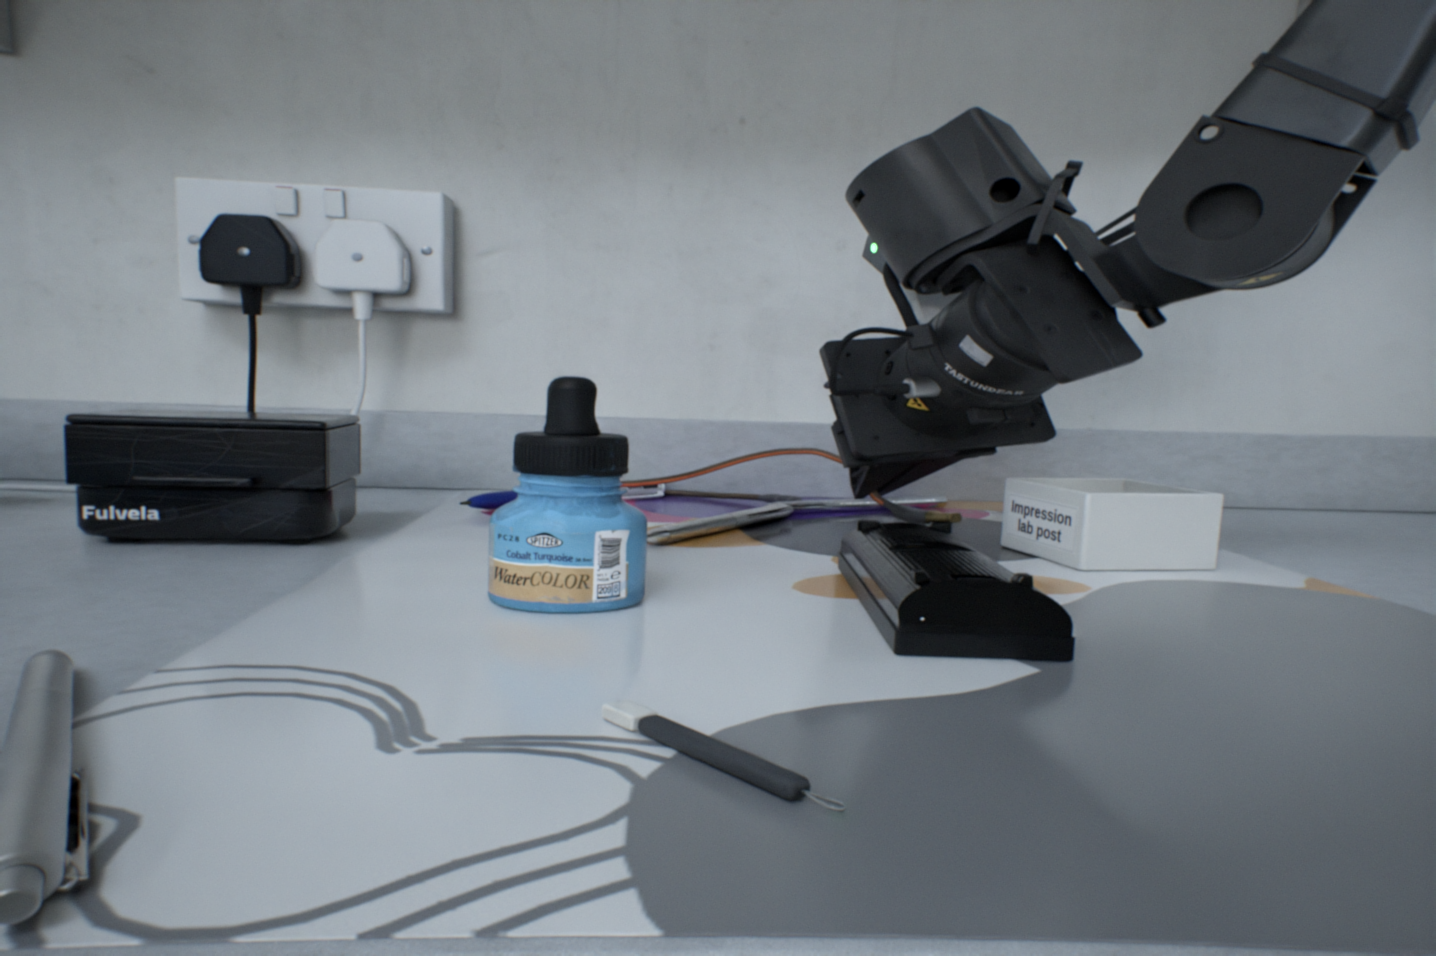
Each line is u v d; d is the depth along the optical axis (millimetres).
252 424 472
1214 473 749
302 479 477
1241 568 499
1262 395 763
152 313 719
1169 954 162
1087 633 358
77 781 206
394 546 488
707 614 367
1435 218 753
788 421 749
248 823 194
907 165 469
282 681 278
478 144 714
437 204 686
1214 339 756
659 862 182
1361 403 768
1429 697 300
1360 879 188
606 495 367
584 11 707
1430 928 173
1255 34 730
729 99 719
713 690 279
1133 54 728
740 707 266
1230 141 411
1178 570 488
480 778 216
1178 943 164
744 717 258
